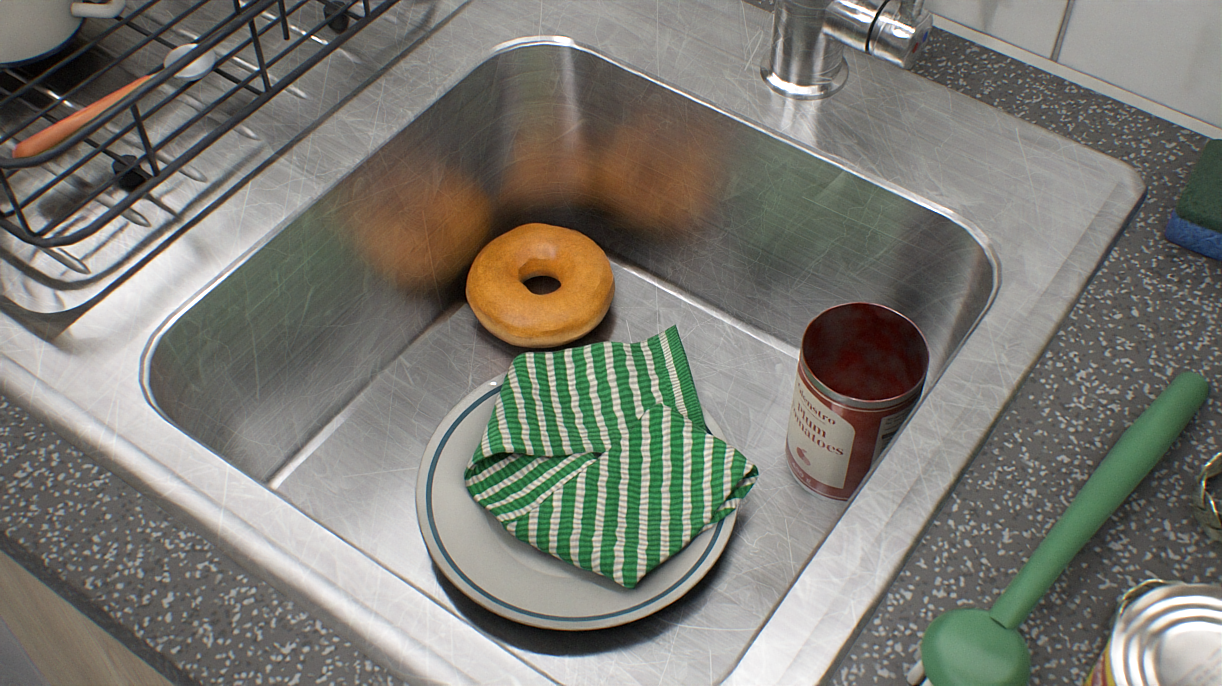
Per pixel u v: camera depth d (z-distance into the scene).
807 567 0.654
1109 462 0.654
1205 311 0.758
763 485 0.883
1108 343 0.743
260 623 0.638
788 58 0.852
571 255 0.962
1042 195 0.812
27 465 0.693
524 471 0.876
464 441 0.888
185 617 0.640
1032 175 0.822
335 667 0.624
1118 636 0.524
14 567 0.943
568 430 0.891
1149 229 0.797
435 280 0.949
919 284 0.849
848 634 0.630
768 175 0.870
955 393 0.719
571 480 0.854
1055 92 0.874
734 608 0.827
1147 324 0.752
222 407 0.816
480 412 0.901
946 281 0.831
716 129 0.873
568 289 0.942
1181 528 0.670
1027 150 0.836
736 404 0.924
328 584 0.647
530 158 0.968
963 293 0.819
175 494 0.678
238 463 0.847
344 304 0.875
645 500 0.857
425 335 0.960
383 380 0.936
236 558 0.658
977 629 0.592
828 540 0.663
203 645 0.631
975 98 0.870
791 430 0.865
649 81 0.883
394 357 0.944
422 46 0.899
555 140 0.959
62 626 0.981
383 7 0.903
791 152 0.847
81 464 0.694
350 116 0.856
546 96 0.934
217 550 0.662
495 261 0.956
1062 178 0.821
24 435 0.705
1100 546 0.663
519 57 0.910
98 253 0.791
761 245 0.912
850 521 0.670
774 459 0.896
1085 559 0.659
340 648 0.630
